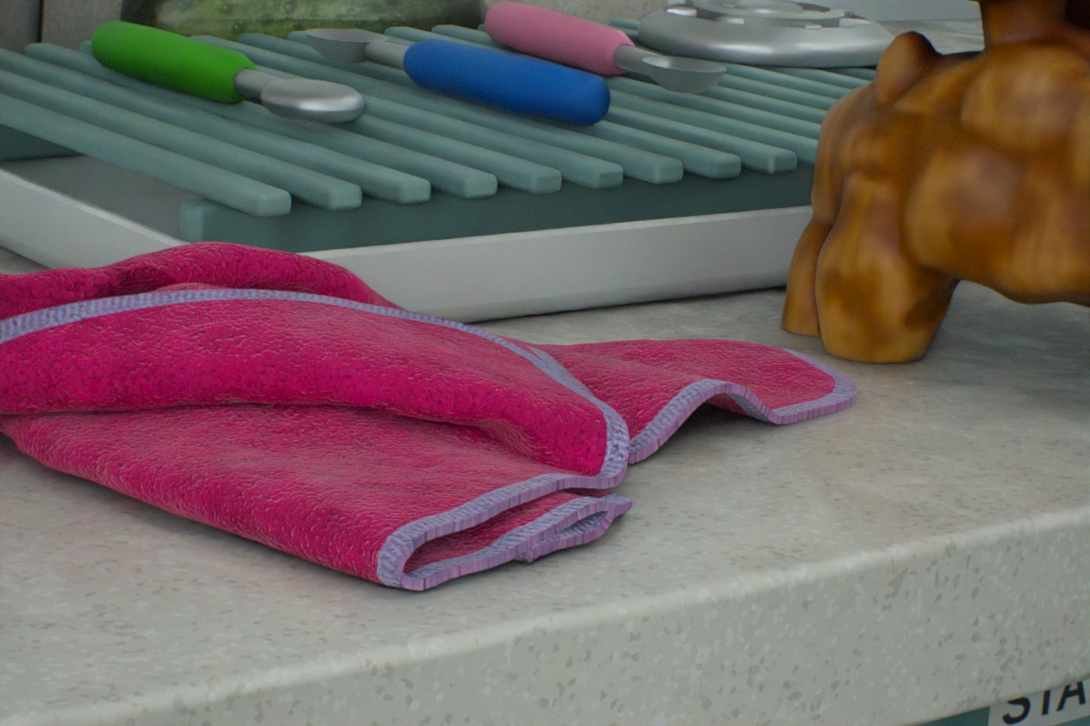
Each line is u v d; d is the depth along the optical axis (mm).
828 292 635
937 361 637
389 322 539
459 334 547
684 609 464
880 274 624
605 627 454
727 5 914
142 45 755
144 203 755
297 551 467
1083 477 546
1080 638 531
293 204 636
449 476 489
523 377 529
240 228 629
